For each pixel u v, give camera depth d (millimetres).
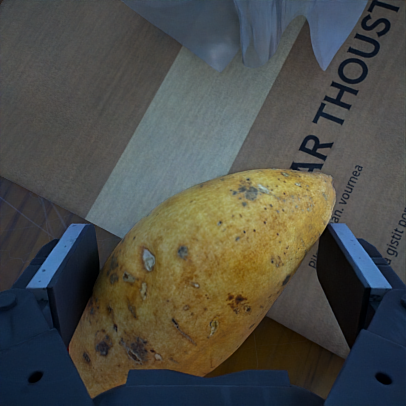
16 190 178
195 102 177
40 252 120
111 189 170
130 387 71
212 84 178
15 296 91
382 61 173
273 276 113
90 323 124
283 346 152
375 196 160
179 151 172
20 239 172
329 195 121
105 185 171
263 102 174
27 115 183
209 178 168
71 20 193
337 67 175
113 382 120
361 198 160
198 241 108
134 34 188
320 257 133
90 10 194
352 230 157
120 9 192
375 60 174
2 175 176
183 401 68
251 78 177
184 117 176
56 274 103
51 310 101
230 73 179
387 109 168
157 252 112
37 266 113
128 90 181
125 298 115
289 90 174
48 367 68
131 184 170
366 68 173
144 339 112
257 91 176
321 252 132
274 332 153
